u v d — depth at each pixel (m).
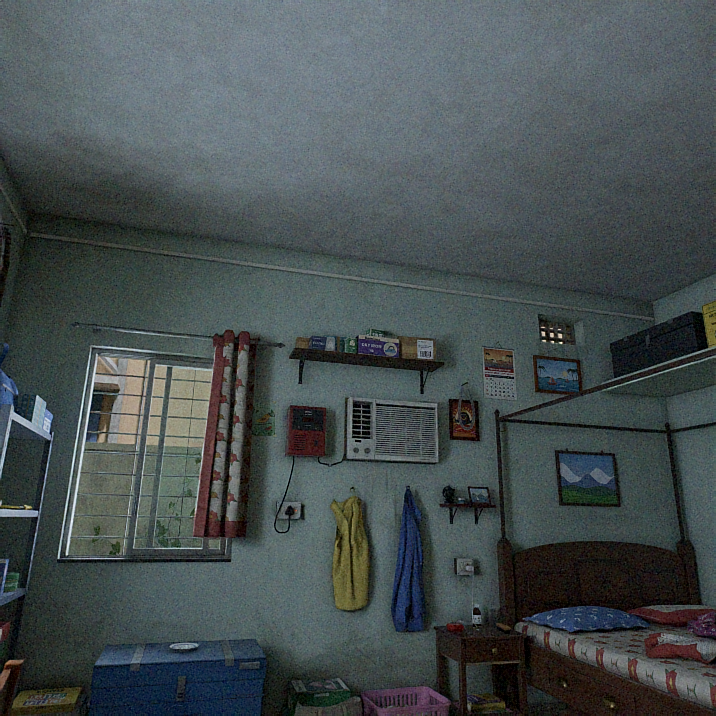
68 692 2.726
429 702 3.233
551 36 2.116
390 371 3.799
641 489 4.119
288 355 3.625
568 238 3.612
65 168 2.971
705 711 2.146
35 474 3.042
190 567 3.136
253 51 2.207
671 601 3.861
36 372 3.177
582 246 3.714
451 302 4.081
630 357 4.081
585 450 4.071
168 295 3.506
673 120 2.544
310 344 3.528
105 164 2.932
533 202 3.214
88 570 2.993
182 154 2.840
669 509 4.142
